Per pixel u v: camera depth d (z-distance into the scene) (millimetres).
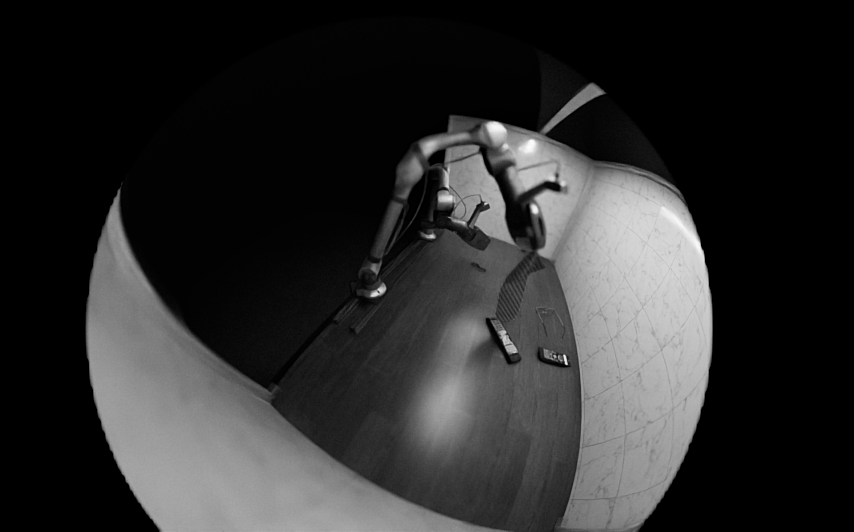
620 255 359
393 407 464
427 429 428
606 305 438
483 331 631
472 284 805
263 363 1364
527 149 633
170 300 1473
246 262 2533
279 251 2675
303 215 3991
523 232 345
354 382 506
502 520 259
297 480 160
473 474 349
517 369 532
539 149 588
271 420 318
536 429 405
